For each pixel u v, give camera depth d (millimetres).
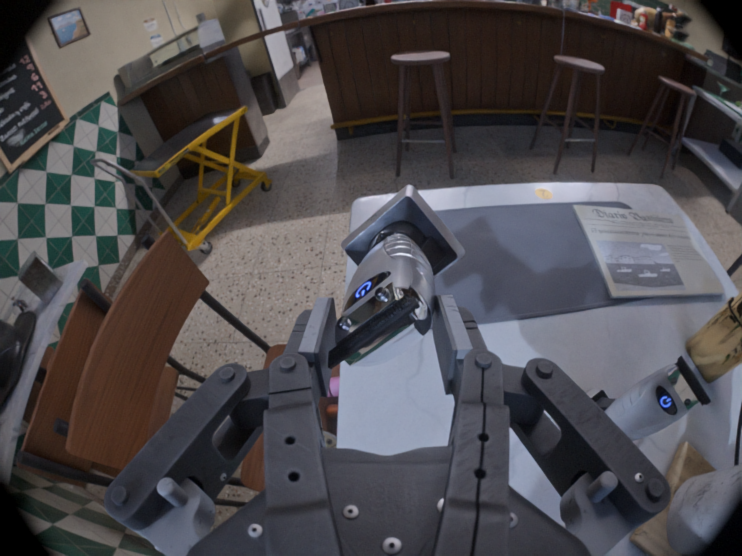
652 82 1559
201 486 61
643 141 1917
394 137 2227
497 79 1872
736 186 1102
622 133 2017
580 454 56
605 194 453
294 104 3313
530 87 1885
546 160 1794
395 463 58
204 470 62
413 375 317
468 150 1964
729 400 187
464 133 2142
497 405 64
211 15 2533
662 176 1535
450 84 1944
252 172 1835
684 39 2030
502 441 54
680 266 320
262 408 82
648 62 1429
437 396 298
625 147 1855
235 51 1830
